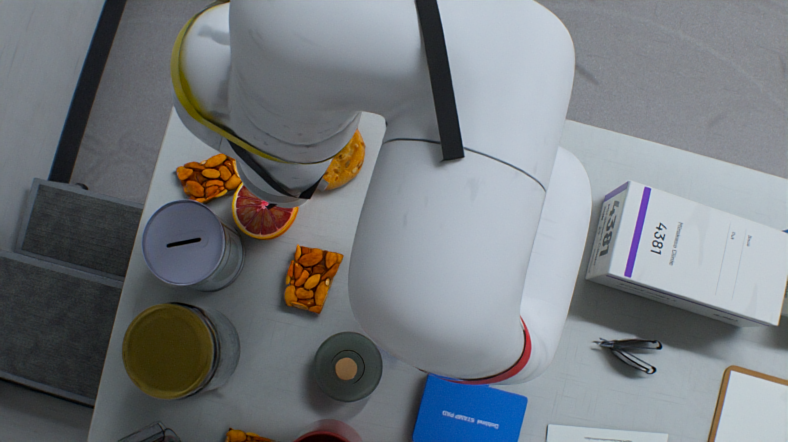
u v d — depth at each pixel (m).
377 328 0.290
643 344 0.752
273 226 0.716
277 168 0.504
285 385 0.736
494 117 0.282
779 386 0.746
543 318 0.459
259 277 0.751
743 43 1.768
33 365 1.136
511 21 0.289
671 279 0.682
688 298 0.682
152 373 0.596
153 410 0.728
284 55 0.285
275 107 0.325
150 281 0.747
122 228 1.403
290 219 0.716
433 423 0.717
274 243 0.756
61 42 1.473
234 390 0.734
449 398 0.721
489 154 0.280
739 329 0.758
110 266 1.392
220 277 0.690
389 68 0.283
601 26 1.760
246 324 0.743
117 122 1.689
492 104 0.282
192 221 0.654
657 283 0.681
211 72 0.392
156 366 0.597
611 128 1.722
